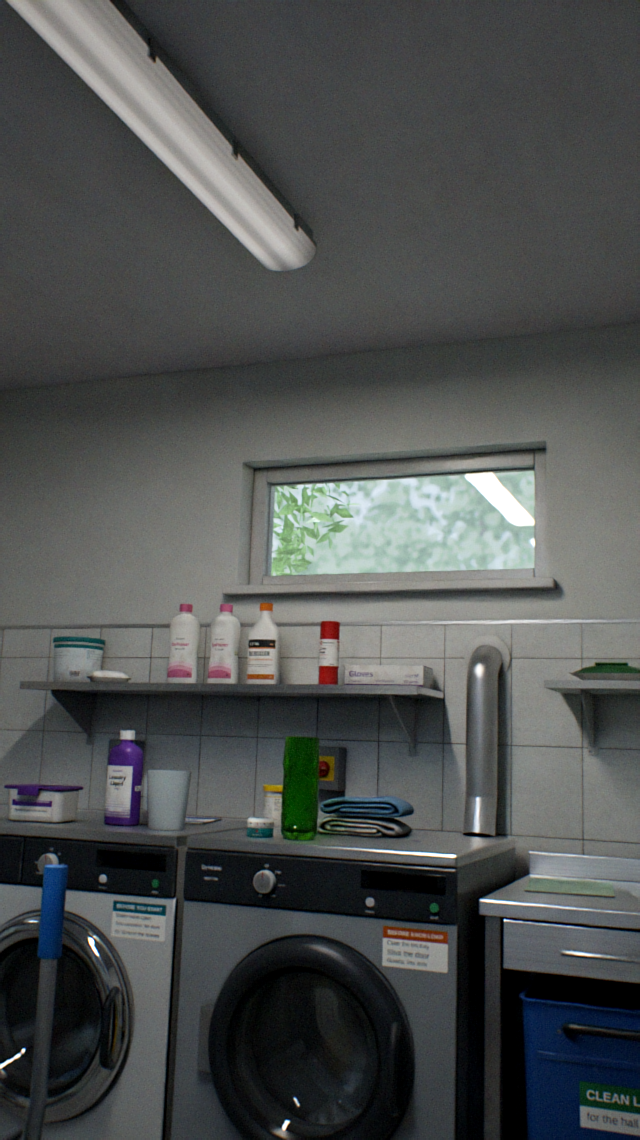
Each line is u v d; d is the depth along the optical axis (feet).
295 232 8.430
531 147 7.530
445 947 7.829
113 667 11.912
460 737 10.382
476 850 8.461
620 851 9.686
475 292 9.913
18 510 12.768
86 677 11.407
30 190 8.358
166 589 11.859
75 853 9.041
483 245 8.995
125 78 6.400
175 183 8.174
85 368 12.295
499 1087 7.812
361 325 10.771
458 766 10.342
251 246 8.500
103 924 8.857
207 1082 8.309
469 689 10.083
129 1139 8.460
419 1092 7.726
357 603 11.019
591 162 7.695
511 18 6.228
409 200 8.304
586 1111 7.568
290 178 8.044
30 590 12.512
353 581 11.376
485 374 10.937
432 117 7.215
